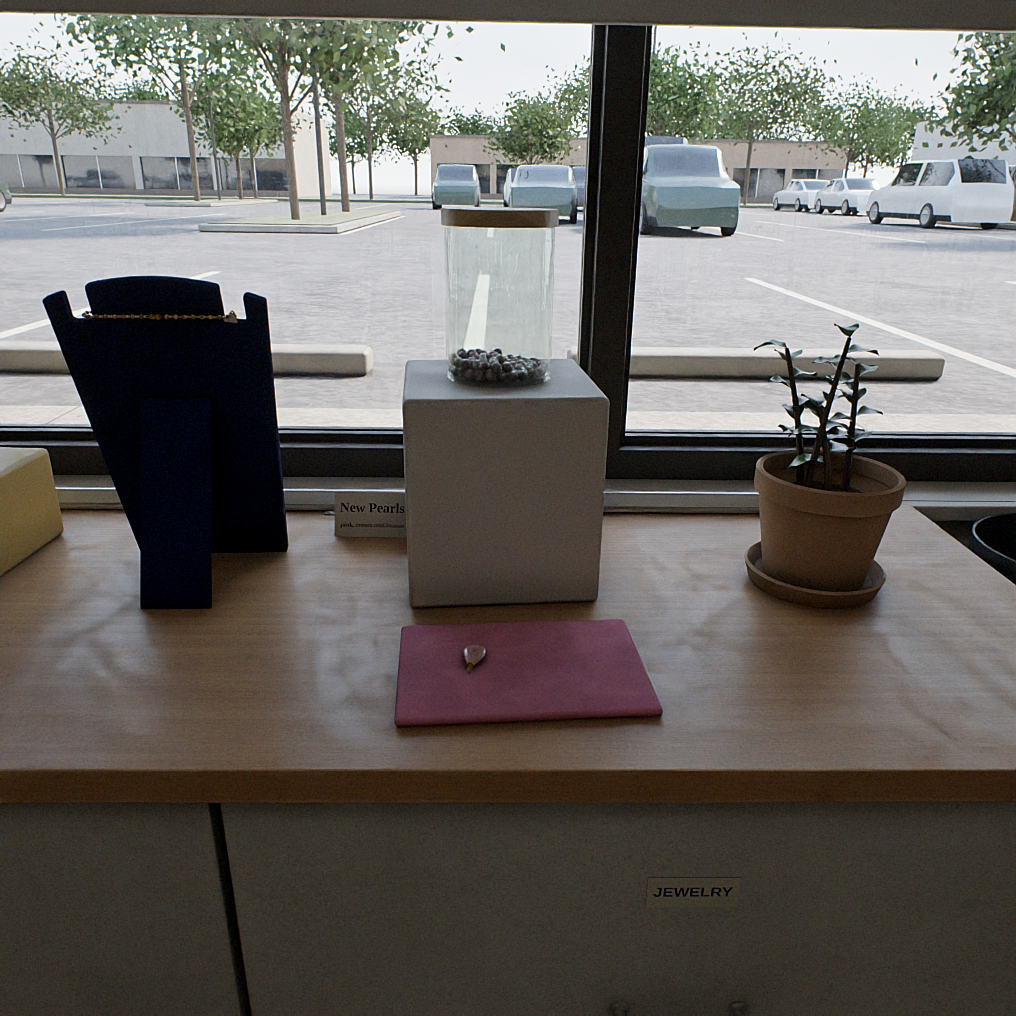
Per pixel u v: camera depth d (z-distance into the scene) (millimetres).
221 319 717
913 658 692
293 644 699
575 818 585
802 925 628
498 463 714
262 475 814
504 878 605
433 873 602
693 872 606
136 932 619
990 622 753
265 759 559
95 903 607
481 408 695
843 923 628
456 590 756
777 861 604
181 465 755
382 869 600
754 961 641
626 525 958
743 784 559
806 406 795
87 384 747
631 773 554
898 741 587
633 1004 657
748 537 930
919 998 660
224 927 618
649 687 633
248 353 737
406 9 881
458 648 683
